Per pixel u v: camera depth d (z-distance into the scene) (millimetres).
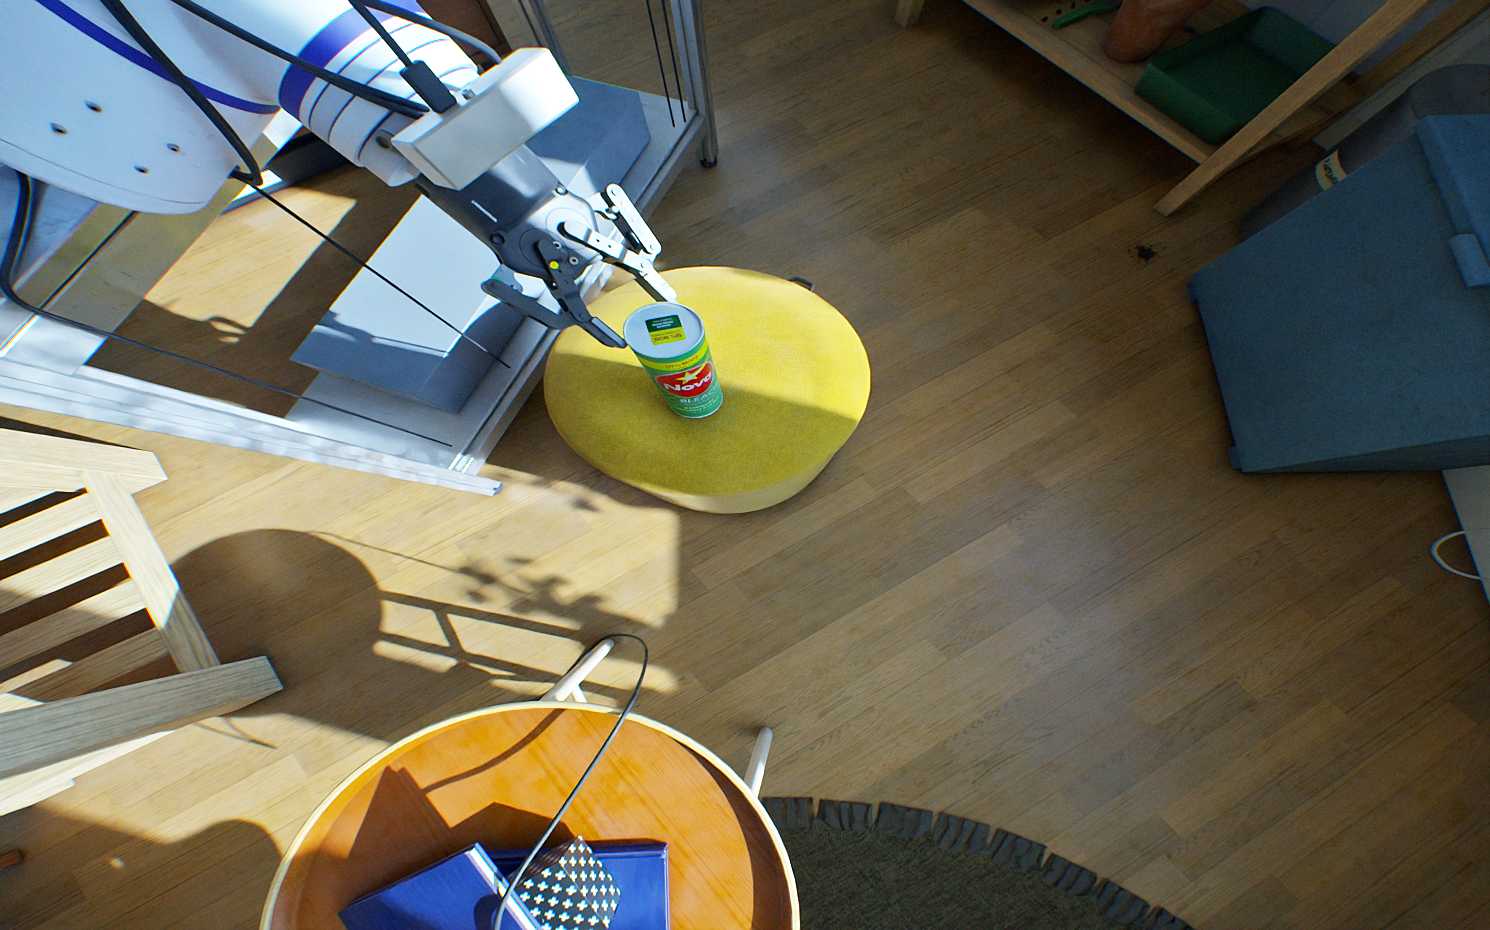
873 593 891
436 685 862
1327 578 889
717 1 1238
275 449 508
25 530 814
